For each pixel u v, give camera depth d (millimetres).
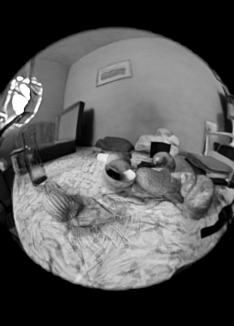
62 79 792
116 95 675
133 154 574
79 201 174
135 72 491
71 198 138
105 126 844
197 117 398
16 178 195
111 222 125
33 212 98
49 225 87
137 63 424
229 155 147
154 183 150
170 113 522
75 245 67
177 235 68
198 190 102
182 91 379
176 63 223
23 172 236
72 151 649
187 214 100
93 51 454
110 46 341
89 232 99
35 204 124
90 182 257
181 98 416
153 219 121
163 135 517
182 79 312
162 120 577
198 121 405
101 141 713
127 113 697
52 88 729
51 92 754
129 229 108
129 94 620
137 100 612
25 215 73
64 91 968
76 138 668
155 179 151
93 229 107
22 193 133
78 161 461
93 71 649
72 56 442
